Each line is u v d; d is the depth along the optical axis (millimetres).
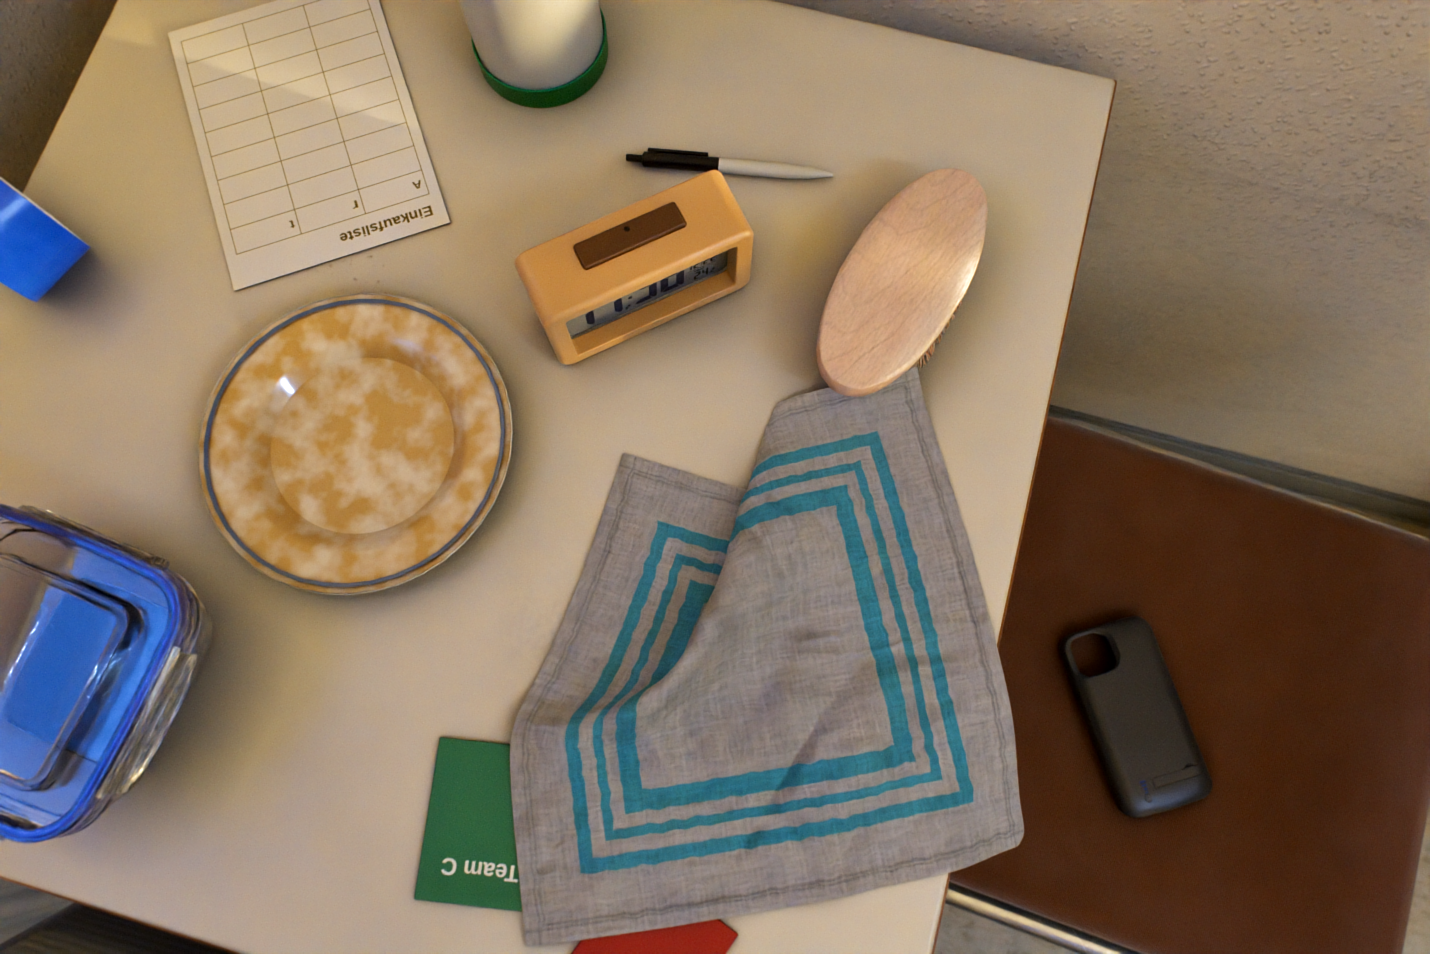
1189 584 845
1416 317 891
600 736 546
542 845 550
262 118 667
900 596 583
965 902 828
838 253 639
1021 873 791
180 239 648
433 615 586
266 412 607
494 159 659
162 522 602
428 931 544
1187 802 786
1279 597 841
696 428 612
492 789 559
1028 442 607
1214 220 837
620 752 559
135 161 662
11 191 565
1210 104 708
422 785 563
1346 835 794
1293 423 1169
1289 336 983
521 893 544
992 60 672
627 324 616
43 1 823
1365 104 668
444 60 678
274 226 647
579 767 558
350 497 599
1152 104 725
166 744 571
